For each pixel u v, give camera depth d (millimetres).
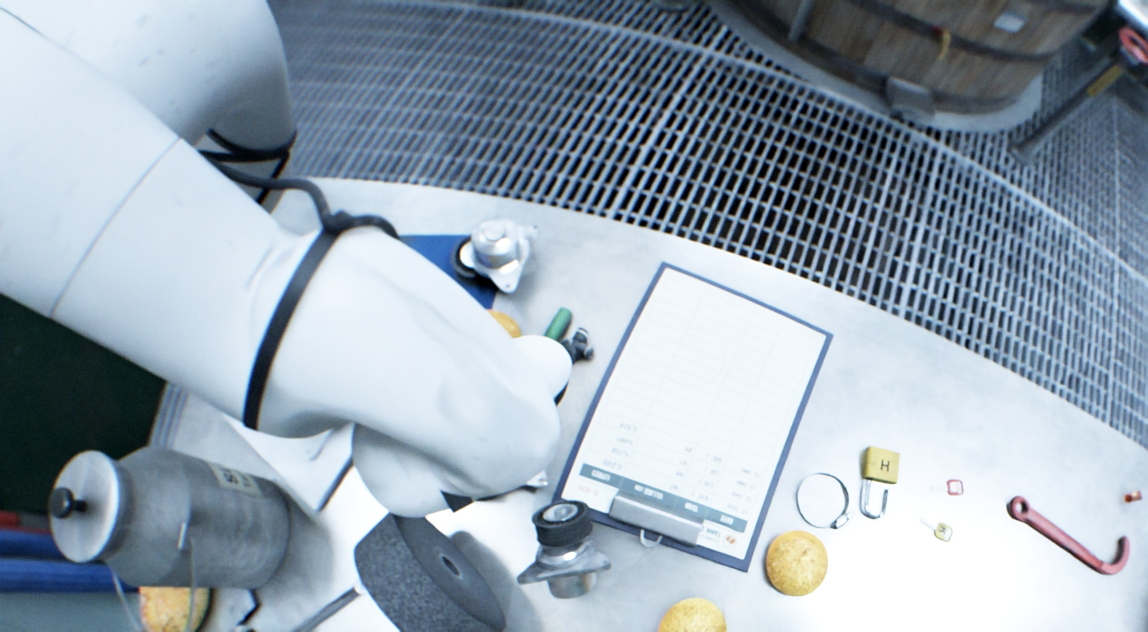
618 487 505
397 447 191
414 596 319
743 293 539
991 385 687
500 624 415
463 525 446
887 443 630
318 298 101
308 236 96
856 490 618
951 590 680
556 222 444
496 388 191
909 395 638
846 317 596
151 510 177
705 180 2188
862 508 623
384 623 416
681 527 524
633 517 504
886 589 642
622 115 1799
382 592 305
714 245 2636
